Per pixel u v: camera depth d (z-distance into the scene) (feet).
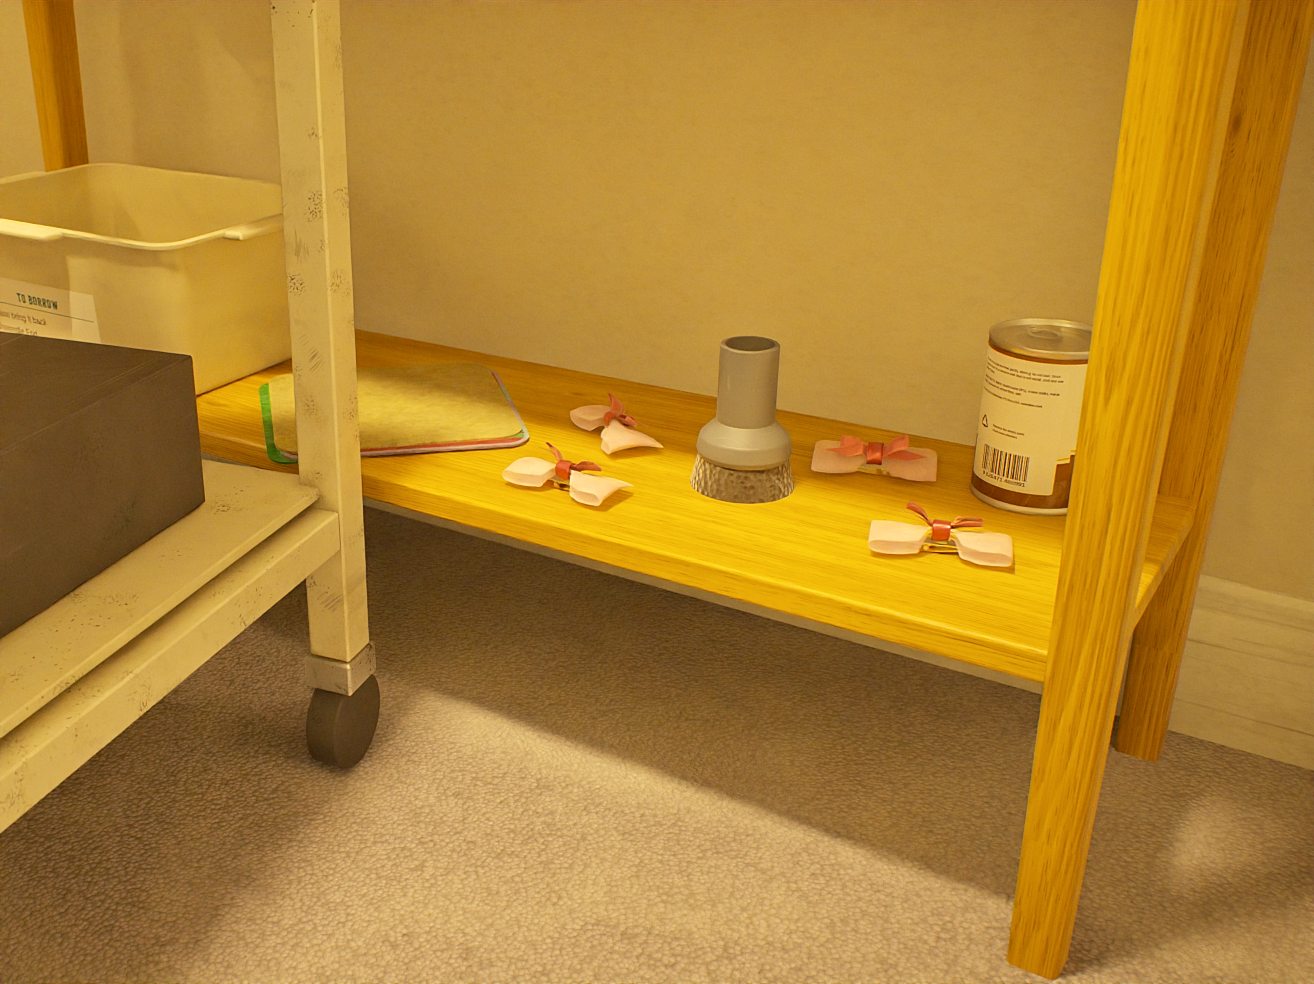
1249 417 3.131
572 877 2.963
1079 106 3.142
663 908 2.865
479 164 4.147
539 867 2.997
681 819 3.136
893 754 3.343
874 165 3.455
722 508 3.082
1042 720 2.492
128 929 2.855
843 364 3.663
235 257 3.838
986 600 2.656
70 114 4.886
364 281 4.553
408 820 3.162
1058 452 2.939
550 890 2.927
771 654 3.792
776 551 2.876
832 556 2.848
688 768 3.315
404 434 3.510
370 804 3.222
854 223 3.530
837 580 2.750
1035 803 2.550
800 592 2.729
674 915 2.844
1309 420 3.063
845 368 3.663
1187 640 3.312
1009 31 3.180
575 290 4.083
